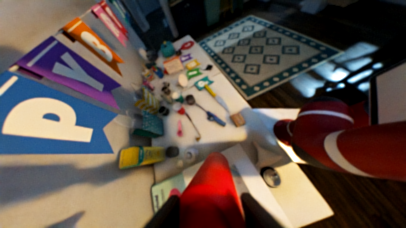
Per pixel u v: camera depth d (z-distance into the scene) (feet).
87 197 0.864
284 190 1.154
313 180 2.586
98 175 1.020
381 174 0.460
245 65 5.157
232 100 1.924
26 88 0.350
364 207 2.083
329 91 3.419
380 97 0.736
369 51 3.556
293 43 4.857
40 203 0.624
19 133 0.297
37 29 1.018
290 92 3.844
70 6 1.595
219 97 2.021
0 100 0.284
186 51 3.258
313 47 4.405
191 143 1.786
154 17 15.270
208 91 2.149
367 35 3.856
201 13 7.568
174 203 0.188
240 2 7.821
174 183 1.456
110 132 1.370
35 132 0.331
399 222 1.813
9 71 0.322
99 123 0.578
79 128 0.470
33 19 1.013
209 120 1.837
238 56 5.615
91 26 1.913
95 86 0.655
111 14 1.365
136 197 1.302
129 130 1.724
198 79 2.478
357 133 0.541
